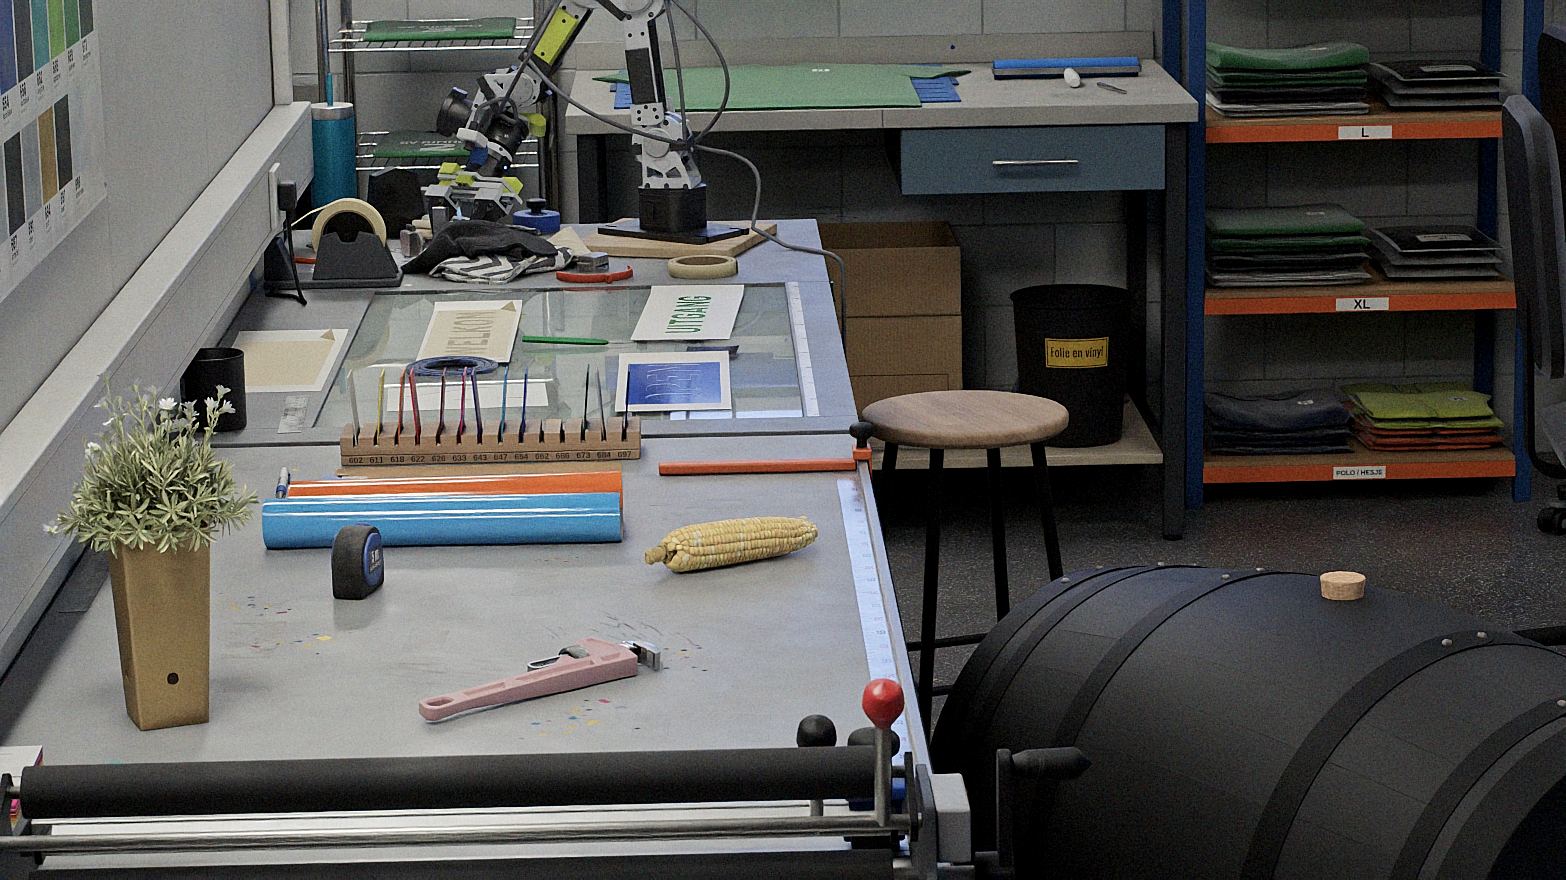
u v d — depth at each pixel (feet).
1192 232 25.464
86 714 11.101
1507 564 24.259
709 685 11.291
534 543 13.045
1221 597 15.007
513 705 11.118
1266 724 14.147
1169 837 14.218
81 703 11.215
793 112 24.221
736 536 12.643
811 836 9.511
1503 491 26.241
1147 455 24.916
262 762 9.201
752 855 9.283
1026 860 14.942
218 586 12.544
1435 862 13.413
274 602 12.328
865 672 11.400
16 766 10.391
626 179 26.766
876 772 8.985
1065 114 24.273
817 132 26.730
